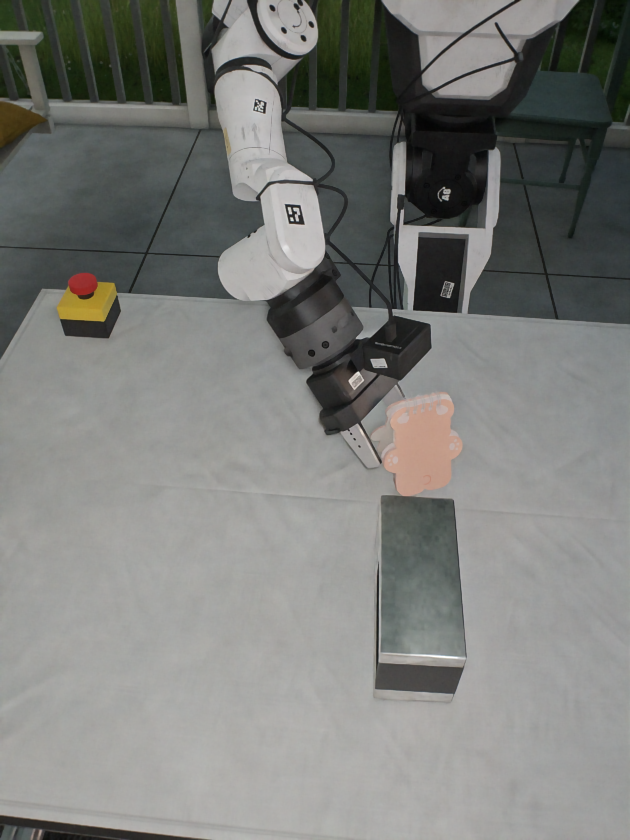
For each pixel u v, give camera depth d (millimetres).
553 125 2455
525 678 721
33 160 3135
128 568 806
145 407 981
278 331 800
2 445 932
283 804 639
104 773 656
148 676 720
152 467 908
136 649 740
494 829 625
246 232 2736
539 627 759
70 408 979
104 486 886
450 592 679
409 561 702
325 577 800
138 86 3633
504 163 3134
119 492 880
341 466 911
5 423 959
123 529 843
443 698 694
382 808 637
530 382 1019
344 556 819
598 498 878
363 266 2585
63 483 889
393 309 1132
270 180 747
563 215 2839
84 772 656
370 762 664
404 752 671
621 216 2839
